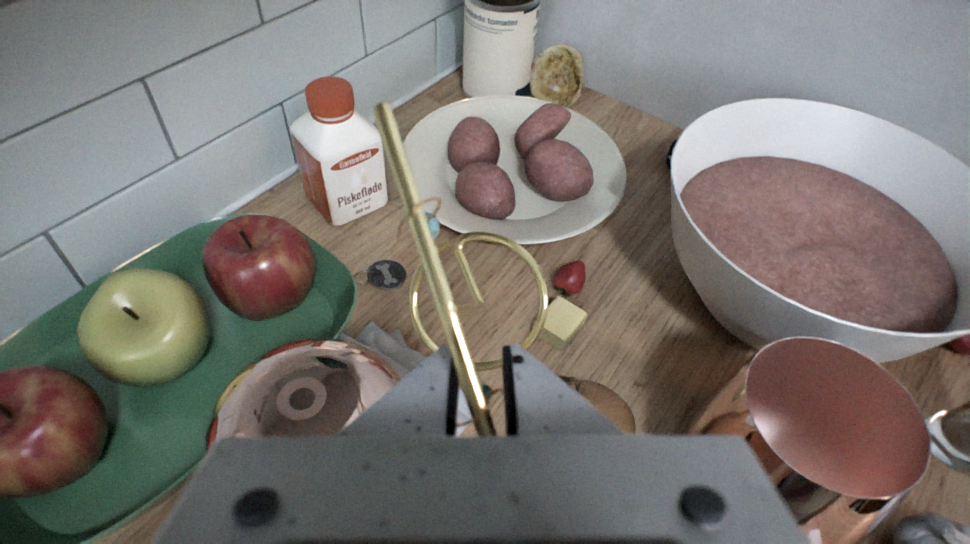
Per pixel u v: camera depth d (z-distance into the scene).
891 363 0.454
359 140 0.468
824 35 0.502
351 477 0.087
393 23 0.567
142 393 0.398
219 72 0.444
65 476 0.334
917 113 0.494
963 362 0.458
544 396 0.134
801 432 0.389
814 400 0.373
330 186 0.477
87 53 0.365
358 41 0.542
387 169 0.565
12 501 0.348
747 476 0.088
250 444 0.094
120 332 0.363
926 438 0.294
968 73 0.458
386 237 0.509
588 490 0.085
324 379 0.294
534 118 0.550
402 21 0.575
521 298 0.474
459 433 0.397
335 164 0.465
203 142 0.463
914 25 0.460
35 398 0.325
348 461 0.090
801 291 0.409
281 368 0.297
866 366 0.325
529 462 0.090
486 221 0.513
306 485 0.086
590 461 0.091
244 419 0.280
